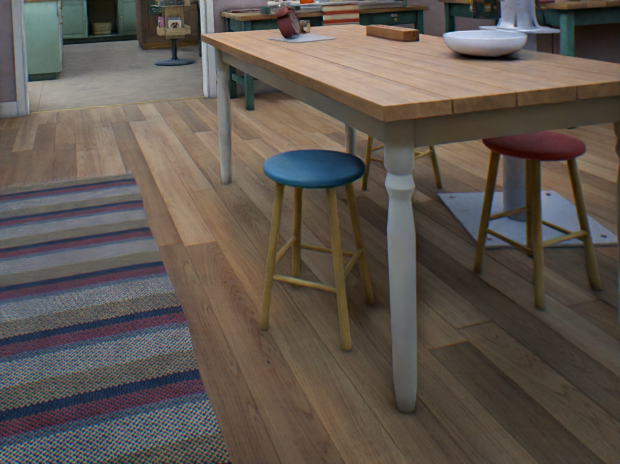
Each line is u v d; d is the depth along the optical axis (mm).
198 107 4701
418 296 1879
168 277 2055
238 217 2543
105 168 3273
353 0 5378
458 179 2896
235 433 1348
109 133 4015
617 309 1772
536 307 1786
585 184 2769
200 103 4845
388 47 2218
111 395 1479
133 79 6120
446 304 1829
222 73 2926
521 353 1587
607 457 1245
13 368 1597
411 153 1359
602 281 1926
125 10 9917
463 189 2765
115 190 2909
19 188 2999
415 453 1273
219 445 1312
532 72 1599
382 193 2754
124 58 7762
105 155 3516
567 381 1475
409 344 1375
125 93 5389
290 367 1565
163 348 1658
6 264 2189
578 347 1602
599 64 1684
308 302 1869
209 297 1921
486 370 1526
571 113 1503
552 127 1489
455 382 1485
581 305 1798
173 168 3228
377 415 1385
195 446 1308
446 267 2054
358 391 1467
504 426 1339
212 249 2256
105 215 2607
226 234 2382
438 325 1723
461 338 1659
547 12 3830
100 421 1393
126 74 6457
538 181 1816
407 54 2020
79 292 1973
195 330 1745
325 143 3586
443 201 2605
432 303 1837
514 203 2377
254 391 1481
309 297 1898
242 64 2564
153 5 8590
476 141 3512
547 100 1391
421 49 2130
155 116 4455
